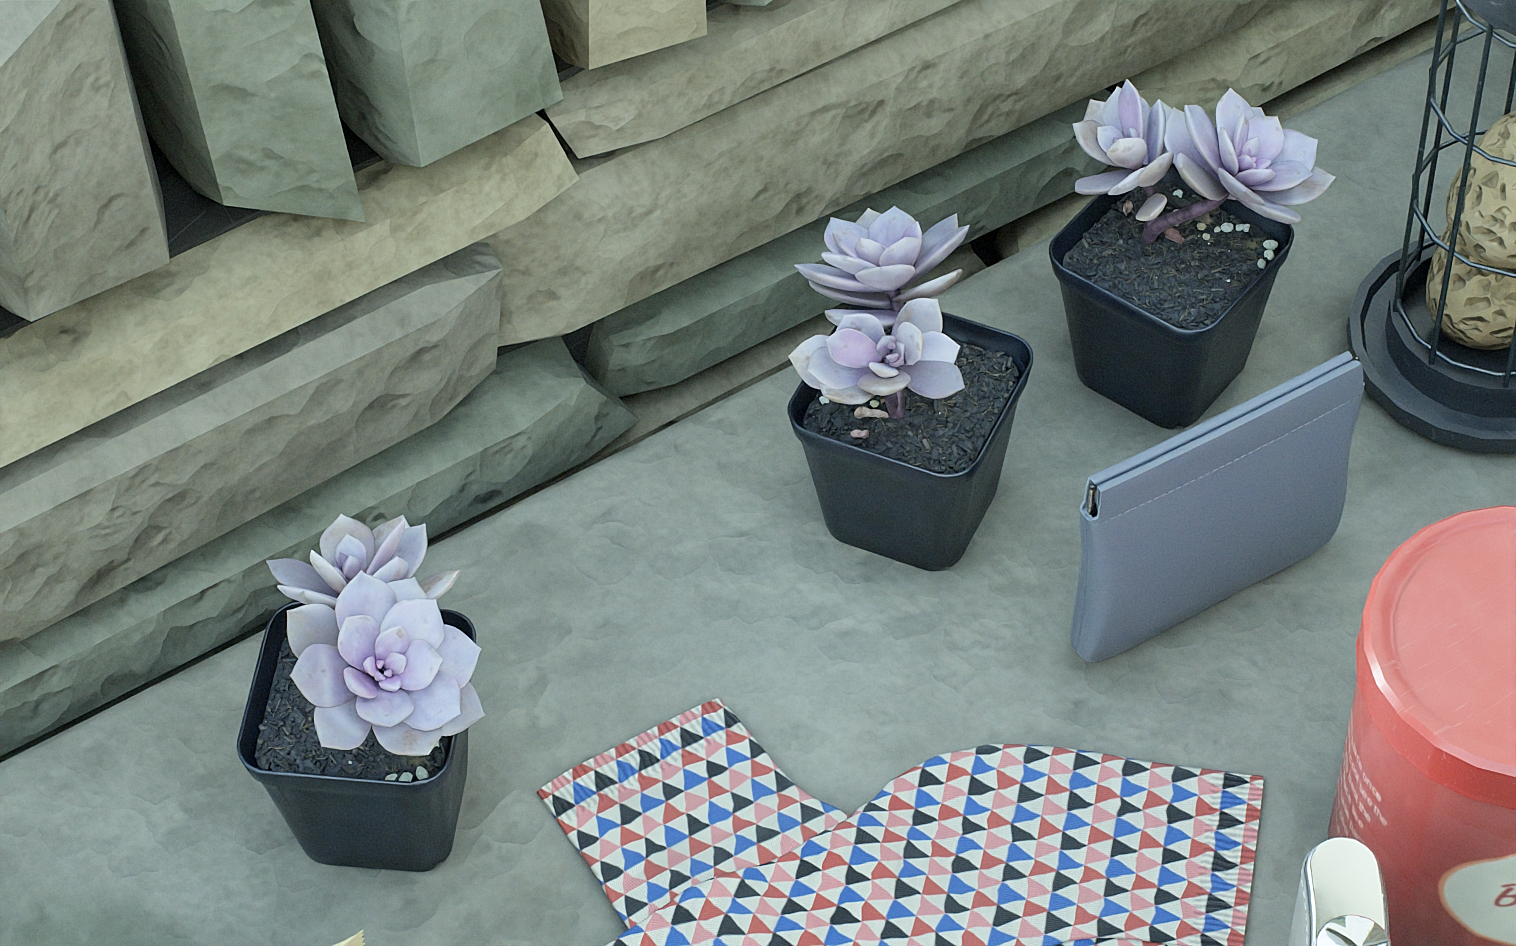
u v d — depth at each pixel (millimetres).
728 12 1123
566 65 1105
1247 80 1292
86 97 965
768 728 1079
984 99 1201
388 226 1072
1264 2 1267
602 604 1116
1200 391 1137
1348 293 1194
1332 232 1215
